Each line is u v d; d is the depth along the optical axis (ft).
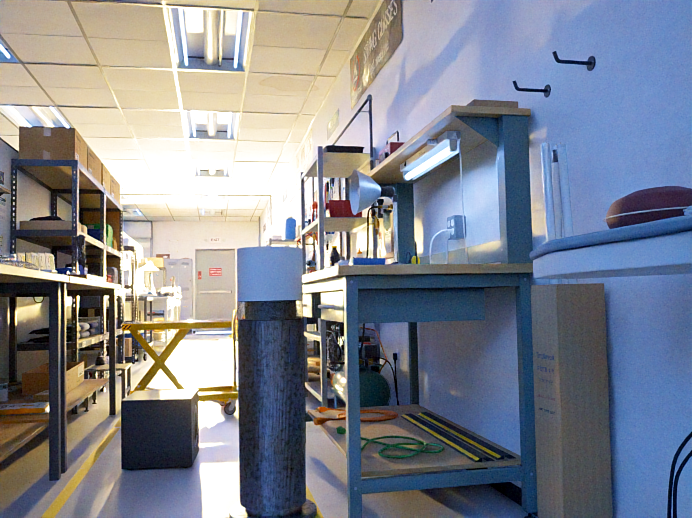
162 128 24.190
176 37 16.179
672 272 4.220
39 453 10.961
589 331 5.890
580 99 6.455
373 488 6.921
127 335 28.396
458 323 9.763
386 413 10.397
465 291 7.488
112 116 22.472
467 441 8.316
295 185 28.823
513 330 7.966
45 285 9.393
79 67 17.747
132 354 26.742
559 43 6.832
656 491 5.370
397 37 12.736
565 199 6.134
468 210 9.342
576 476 5.784
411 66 11.938
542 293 6.096
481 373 8.933
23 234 14.848
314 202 21.199
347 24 15.341
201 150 27.868
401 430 9.178
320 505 7.960
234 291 52.960
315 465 9.898
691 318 4.966
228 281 53.023
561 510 5.774
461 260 9.229
